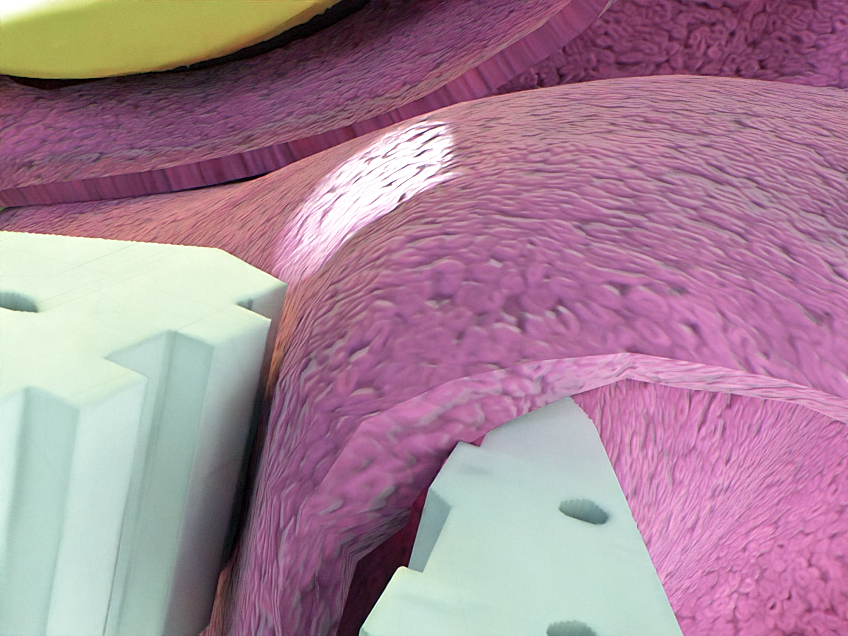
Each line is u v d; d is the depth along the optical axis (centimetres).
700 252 9.2
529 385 8.4
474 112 11.3
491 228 9.0
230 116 16.6
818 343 9.1
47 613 8.3
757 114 11.2
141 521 9.2
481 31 15.7
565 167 9.7
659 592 7.6
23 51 16.6
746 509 14.1
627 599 7.5
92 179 16.4
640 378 9.0
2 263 8.9
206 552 9.5
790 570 14.9
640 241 9.1
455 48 15.6
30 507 8.1
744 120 11.0
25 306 8.7
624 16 17.4
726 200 9.7
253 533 9.0
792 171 10.3
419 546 8.1
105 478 8.2
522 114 10.9
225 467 9.2
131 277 9.1
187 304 8.9
